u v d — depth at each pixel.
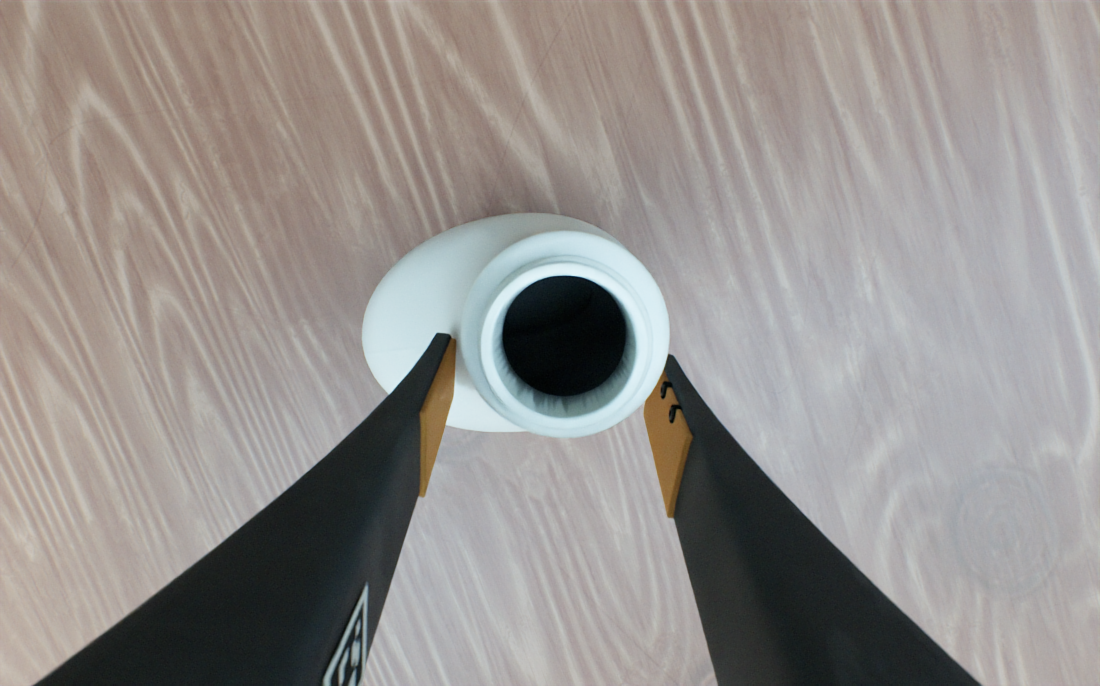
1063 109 0.268
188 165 0.283
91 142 0.283
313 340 0.290
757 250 0.279
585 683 0.306
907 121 0.271
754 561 0.071
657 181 0.277
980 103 0.269
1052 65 0.266
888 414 0.286
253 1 0.273
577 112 0.274
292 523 0.068
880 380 0.284
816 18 0.267
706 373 0.286
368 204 0.282
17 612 0.311
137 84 0.279
